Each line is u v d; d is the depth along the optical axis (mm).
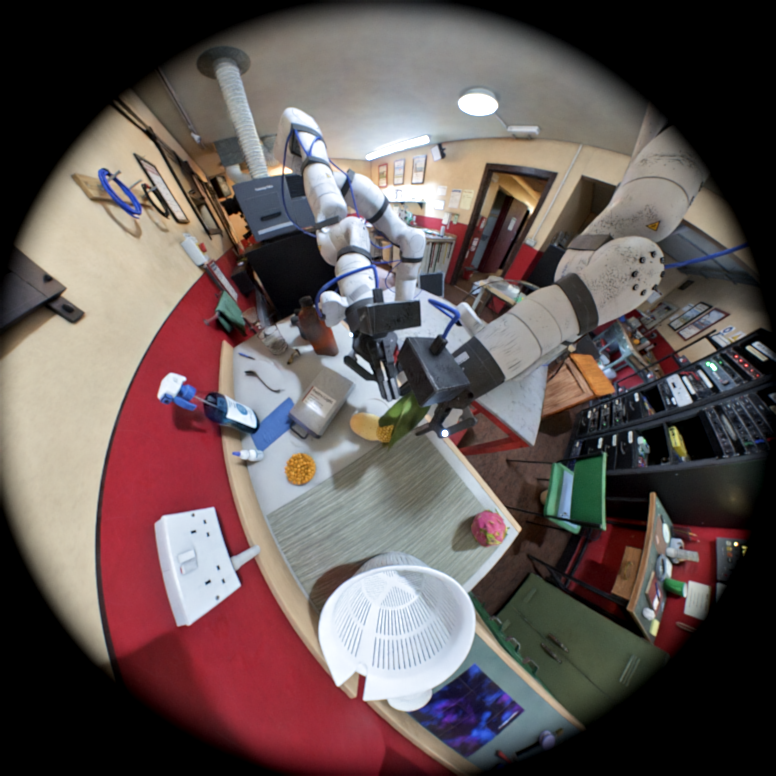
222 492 212
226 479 241
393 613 162
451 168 1134
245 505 235
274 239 933
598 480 344
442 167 1190
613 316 63
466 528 254
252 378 453
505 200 1716
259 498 279
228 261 890
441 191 1495
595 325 75
